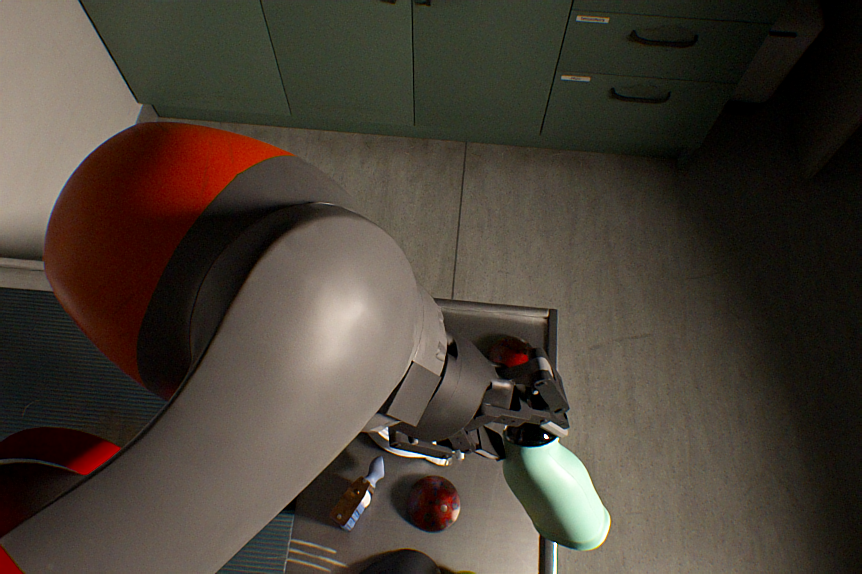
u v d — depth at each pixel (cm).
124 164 28.1
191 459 23.8
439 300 104.7
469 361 41.6
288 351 24.6
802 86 224.2
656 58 176.1
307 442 26.0
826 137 206.4
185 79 202.9
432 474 93.5
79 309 28.0
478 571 87.8
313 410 25.6
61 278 28.2
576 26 169.4
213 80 201.9
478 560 88.4
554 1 163.2
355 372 26.7
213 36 185.6
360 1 169.3
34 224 170.3
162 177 27.4
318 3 171.3
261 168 28.2
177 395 23.6
